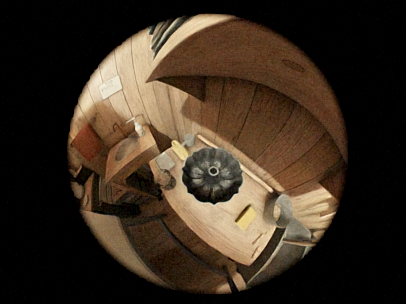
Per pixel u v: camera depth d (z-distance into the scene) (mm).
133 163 344
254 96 185
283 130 166
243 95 203
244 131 296
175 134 983
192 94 272
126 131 427
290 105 106
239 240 169
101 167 279
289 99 99
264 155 278
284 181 236
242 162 411
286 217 161
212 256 388
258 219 224
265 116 193
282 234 127
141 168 807
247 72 75
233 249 142
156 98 495
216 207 273
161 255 284
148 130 492
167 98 578
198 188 317
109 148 334
